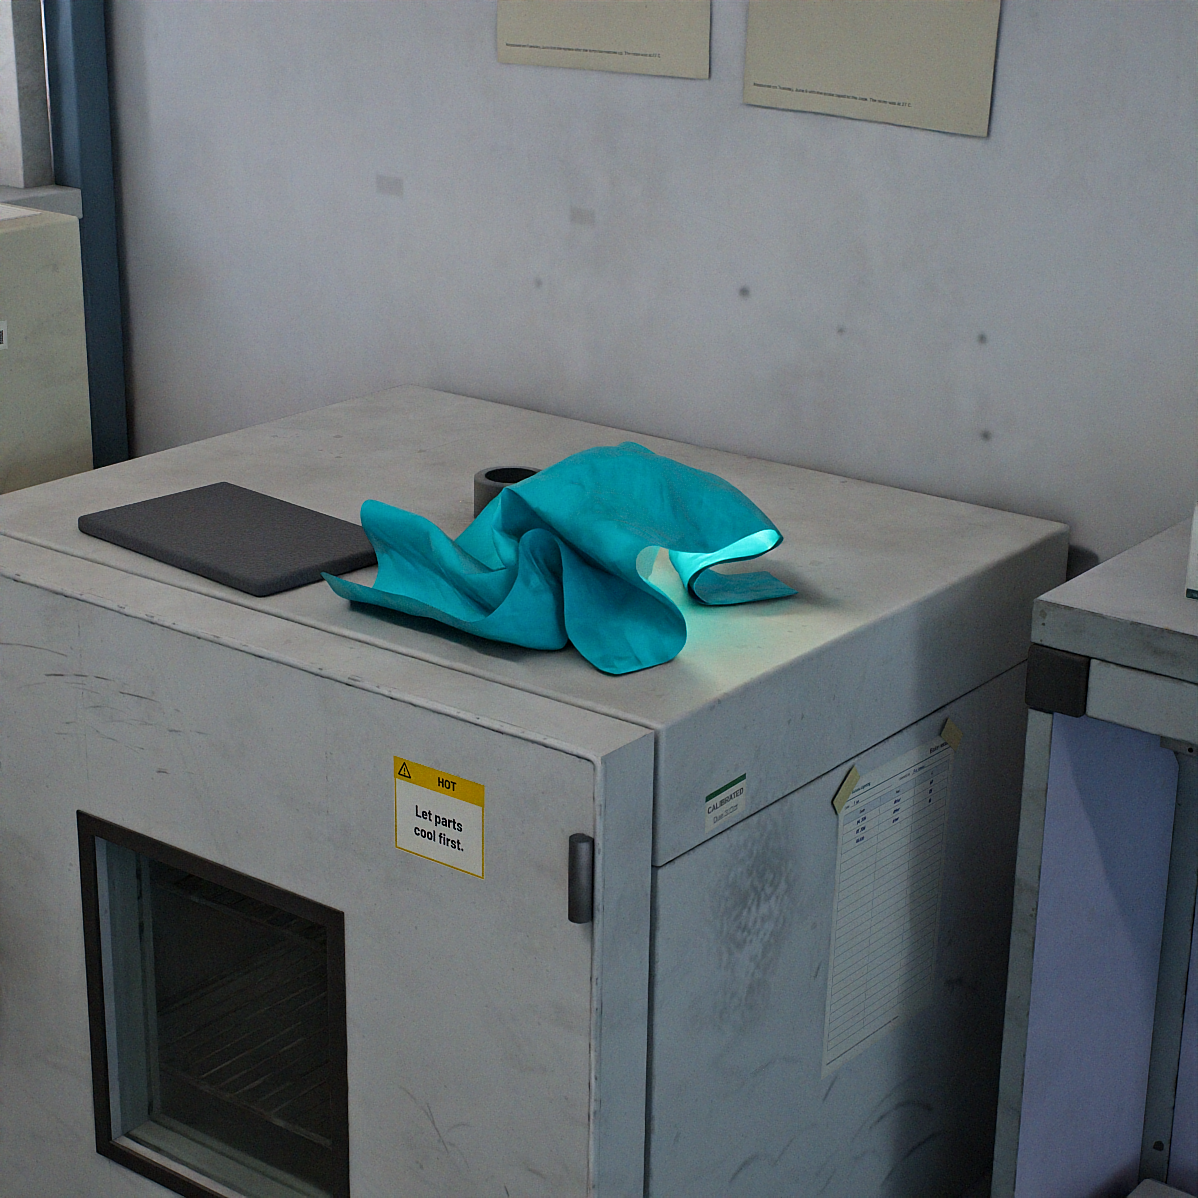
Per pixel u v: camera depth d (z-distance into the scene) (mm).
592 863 1340
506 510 1476
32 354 1878
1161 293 1666
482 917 1405
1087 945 1622
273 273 2192
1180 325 1663
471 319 2059
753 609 1544
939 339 1782
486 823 1383
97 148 2243
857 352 1829
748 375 1896
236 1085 1944
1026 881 1540
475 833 1390
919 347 1795
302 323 2185
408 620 1514
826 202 1812
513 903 1387
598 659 1436
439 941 1433
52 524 1693
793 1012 1552
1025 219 1715
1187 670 1431
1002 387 1760
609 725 1359
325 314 2164
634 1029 1404
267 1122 1908
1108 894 1633
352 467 1842
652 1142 1445
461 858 1403
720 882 1443
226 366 2261
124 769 1577
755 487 1807
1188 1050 1743
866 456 1848
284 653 1461
